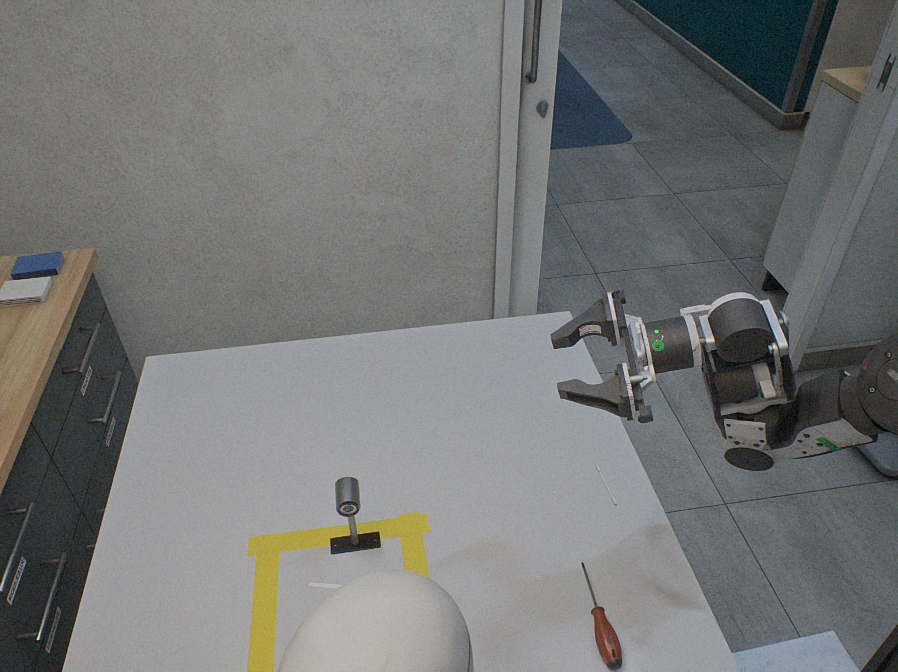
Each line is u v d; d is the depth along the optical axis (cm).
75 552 127.5
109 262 177.7
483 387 123.1
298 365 128.1
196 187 168.7
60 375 129.4
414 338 133.6
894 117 185.7
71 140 157.1
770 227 318.9
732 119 412.7
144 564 96.8
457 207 183.4
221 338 198.1
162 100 154.8
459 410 118.8
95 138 157.7
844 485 206.8
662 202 337.8
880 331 239.8
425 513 102.8
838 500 202.7
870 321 235.9
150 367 128.2
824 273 217.4
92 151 159.4
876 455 209.2
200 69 151.9
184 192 169.1
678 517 198.8
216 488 106.8
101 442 145.3
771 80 404.1
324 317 199.2
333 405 120.1
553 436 114.0
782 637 171.6
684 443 220.1
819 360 242.7
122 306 186.4
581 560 96.5
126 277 181.1
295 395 122.1
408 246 188.6
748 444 84.7
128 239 174.5
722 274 290.8
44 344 123.6
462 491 105.7
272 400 121.2
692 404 233.2
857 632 172.3
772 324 71.8
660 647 87.0
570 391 73.9
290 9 147.2
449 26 154.4
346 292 194.9
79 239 172.5
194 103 156.3
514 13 153.8
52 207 166.2
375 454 111.6
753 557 188.7
